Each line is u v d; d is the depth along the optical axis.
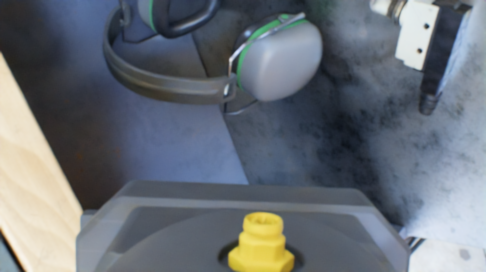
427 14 0.433
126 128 0.654
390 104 0.535
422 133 0.524
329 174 0.658
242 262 0.081
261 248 0.081
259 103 0.690
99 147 0.628
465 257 1.673
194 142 0.729
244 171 0.798
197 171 0.734
